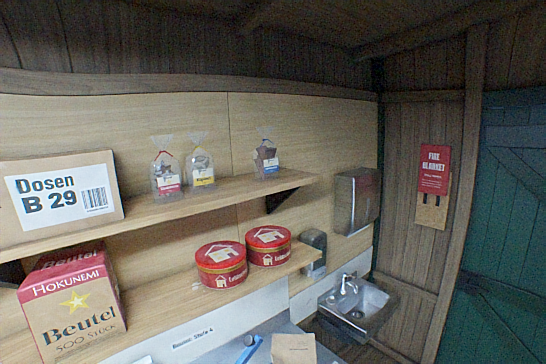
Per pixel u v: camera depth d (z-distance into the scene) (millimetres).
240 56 905
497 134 1045
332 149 1280
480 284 1201
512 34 949
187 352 878
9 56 497
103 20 594
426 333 1520
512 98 945
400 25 1000
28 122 507
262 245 843
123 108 646
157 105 711
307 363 973
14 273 495
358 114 1392
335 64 1261
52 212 409
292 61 1073
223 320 977
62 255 526
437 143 1319
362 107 1410
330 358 995
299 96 1082
